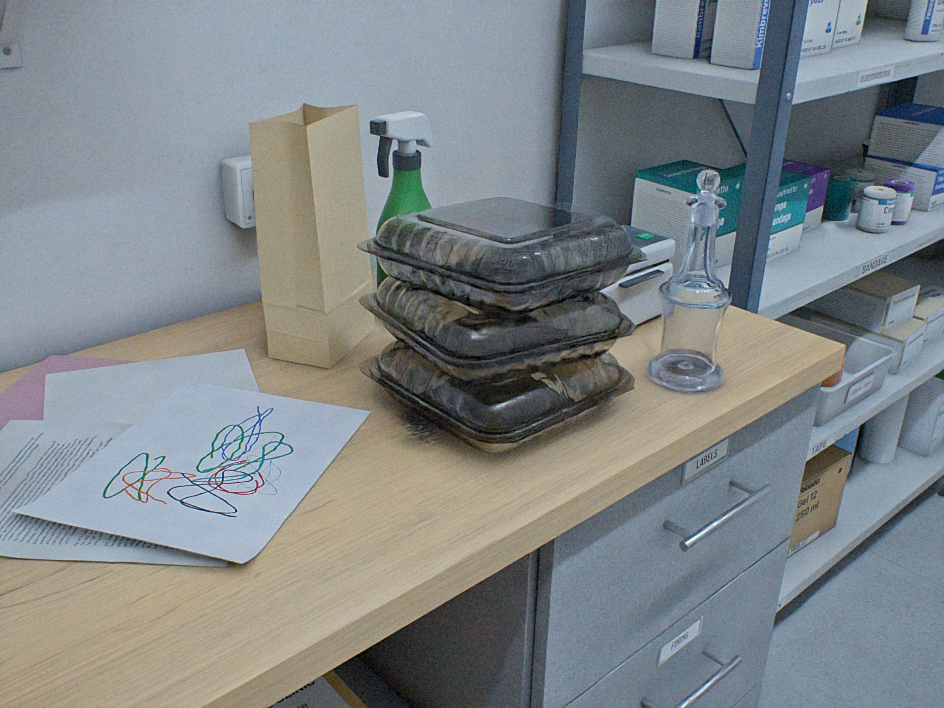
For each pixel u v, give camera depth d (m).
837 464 1.997
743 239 1.358
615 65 1.442
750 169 1.319
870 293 1.982
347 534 0.813
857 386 1.824
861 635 2.015
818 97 1.334
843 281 1.592
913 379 1.985
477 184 1.499
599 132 1.659
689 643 1.203
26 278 1.069
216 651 0.686
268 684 0.677
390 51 1.302
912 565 2.230
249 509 0.839
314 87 1.240
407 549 0.796
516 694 1.012
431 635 1.109
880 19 1.955
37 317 1.093
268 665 0.675
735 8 1.359
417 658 1.148
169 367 1.084
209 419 0.979
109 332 1.159
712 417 1.007
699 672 1.255
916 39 1.659
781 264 1.604
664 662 1.170
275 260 1.062
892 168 1.916
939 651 1.978
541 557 0.931
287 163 1.019
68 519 0.811
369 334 1.179
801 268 1.588
